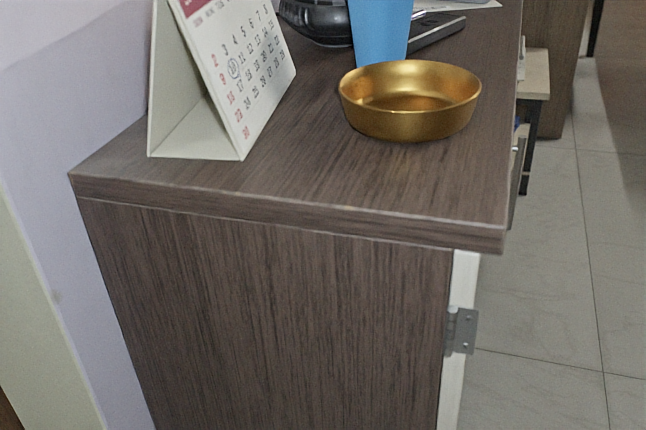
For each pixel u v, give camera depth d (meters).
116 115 0.549
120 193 0.468
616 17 2.871
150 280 0.519
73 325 0.528
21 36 0.430
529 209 1.484
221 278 0.489
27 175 0.453
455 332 0.446
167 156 0.484
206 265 0.485
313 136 0.505
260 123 0.514
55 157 0.480
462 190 0.418
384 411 0.522
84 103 0.505
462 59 0.653
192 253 0.482
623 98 2.040
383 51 0.580
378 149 0.478
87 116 0.511
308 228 0.429
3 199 0.439
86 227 0.505
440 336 0.449
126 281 0.530
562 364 1.055
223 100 0.452
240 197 0.432
